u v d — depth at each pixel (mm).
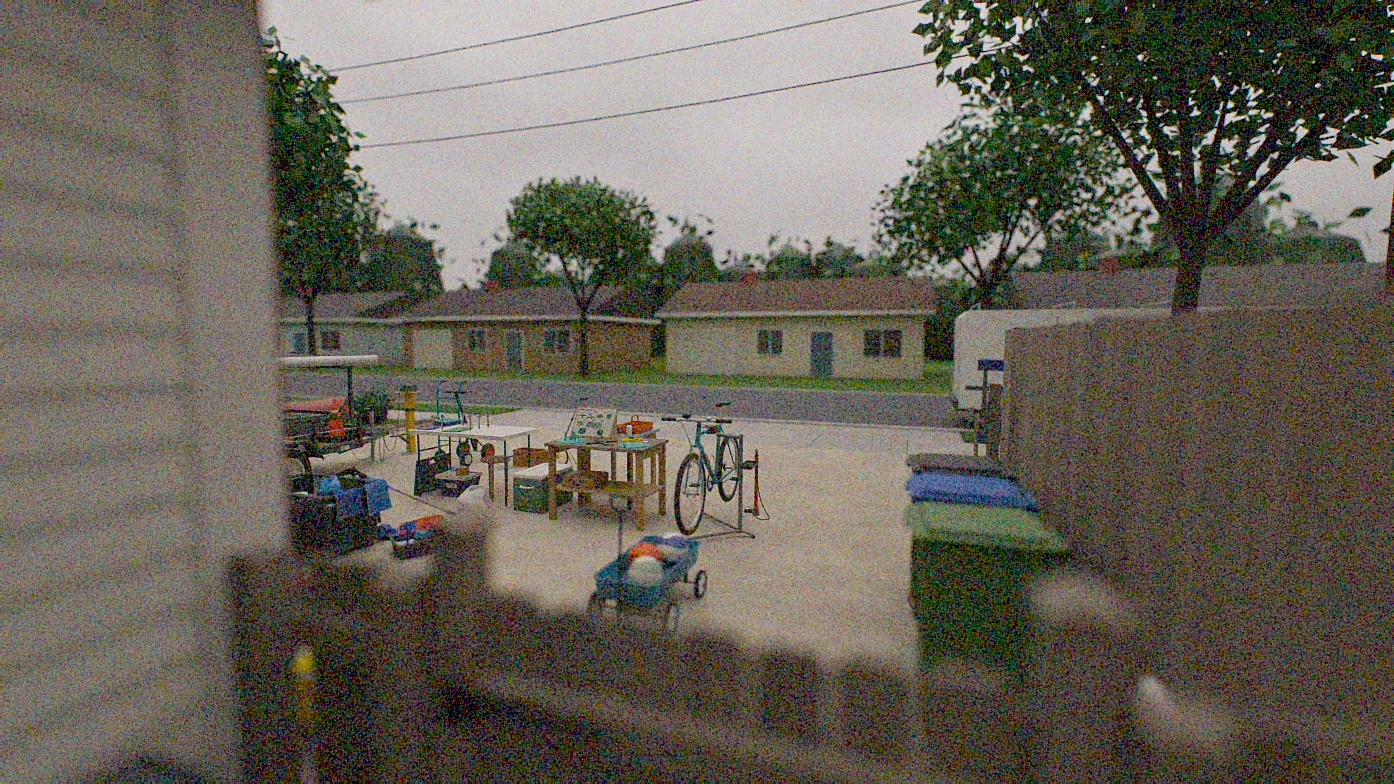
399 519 5607
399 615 1145
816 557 4669
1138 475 2154
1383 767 754
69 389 1057
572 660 1143
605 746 1086
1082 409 2876
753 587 4098
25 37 993
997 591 2362
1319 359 1219
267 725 1317
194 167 1229
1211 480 1636
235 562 1300
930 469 3650
